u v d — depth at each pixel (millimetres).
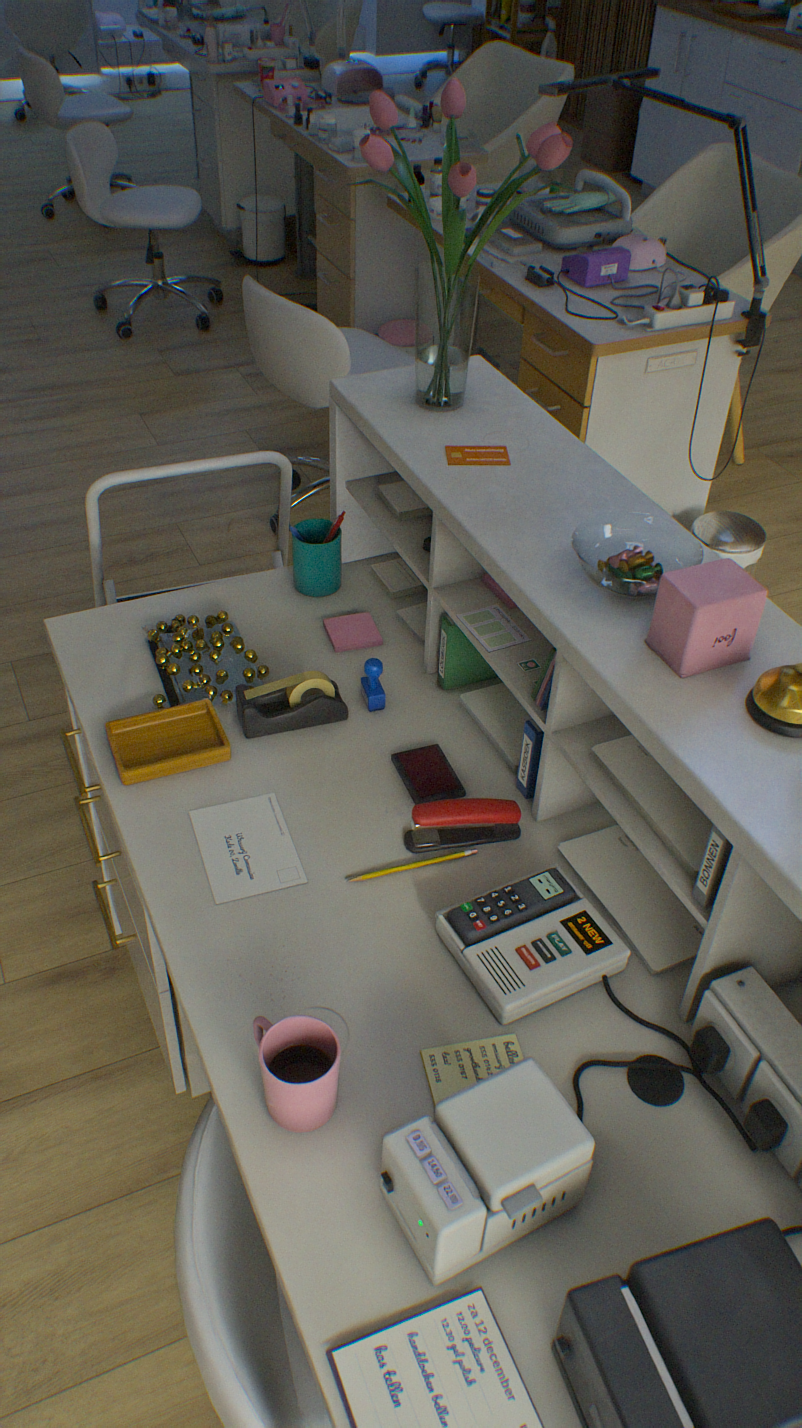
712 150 3576
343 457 1798
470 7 7524
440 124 4004
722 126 5284
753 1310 896
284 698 1620
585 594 1316
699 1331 884
